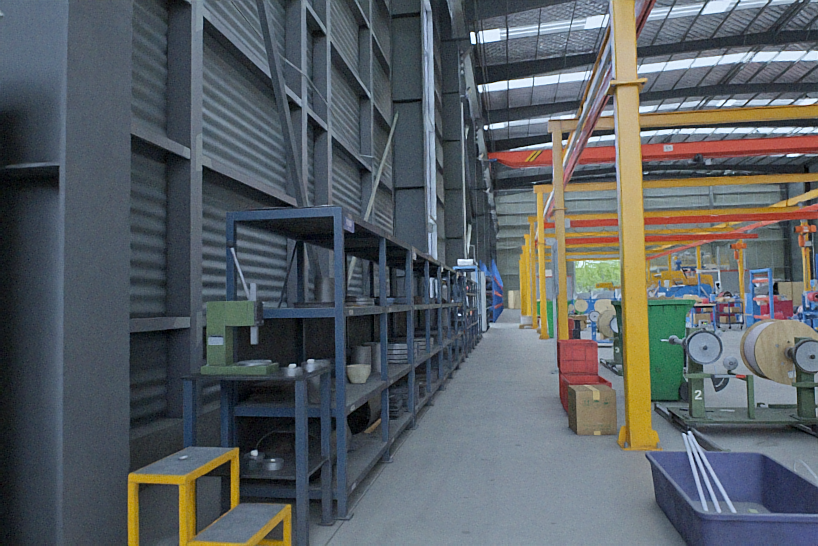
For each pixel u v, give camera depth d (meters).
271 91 5.941
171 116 4.073
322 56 7.221
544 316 16.010
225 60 4.969
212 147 4.721
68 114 2.054
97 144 2.199
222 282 4.817
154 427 3.667
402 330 8.012
